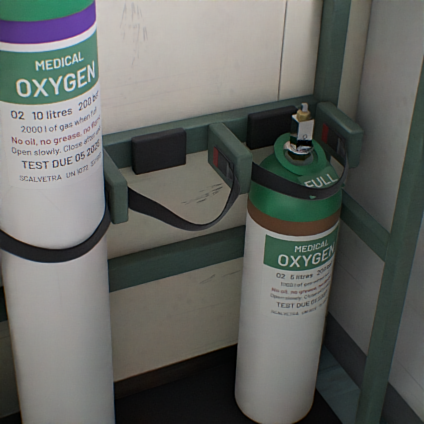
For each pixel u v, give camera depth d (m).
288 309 1.303
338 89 1.312
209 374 1.566
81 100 0.954
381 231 1.272
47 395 1.185
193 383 1.546
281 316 1.313
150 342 1.477
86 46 0.930
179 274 1.421
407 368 1.426
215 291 1.480
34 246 1.034
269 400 1.419
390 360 1.344
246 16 1.209
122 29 1.135
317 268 1.272
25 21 0.873
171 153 1.219
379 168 1.371
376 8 1.284
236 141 1.204
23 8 0.867
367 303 1.498
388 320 1.285
